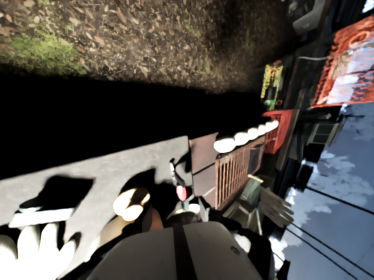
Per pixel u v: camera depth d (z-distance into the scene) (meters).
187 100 0.855
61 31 0.409
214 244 0.056
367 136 12.380
